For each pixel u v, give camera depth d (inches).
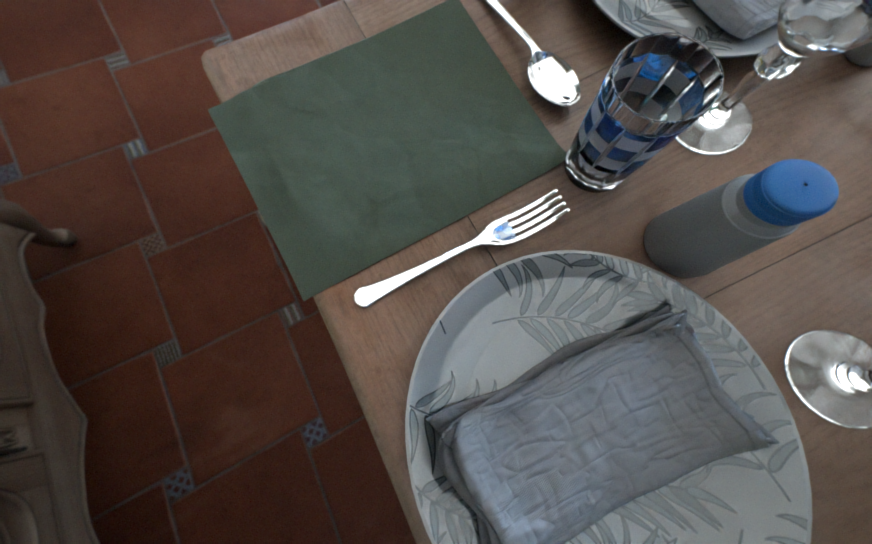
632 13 15.86
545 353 12.51
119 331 43.16
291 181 14.35
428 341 11.98
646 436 11.22
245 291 44.26
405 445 12.07
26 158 48.58
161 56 52.57
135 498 39.03
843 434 12.26
